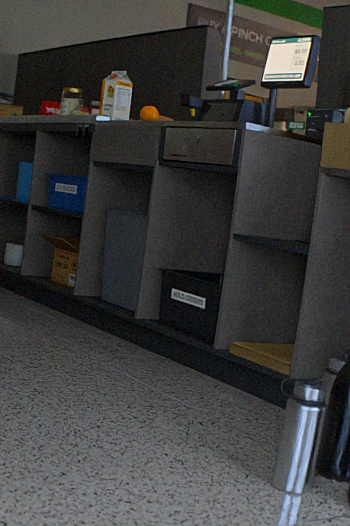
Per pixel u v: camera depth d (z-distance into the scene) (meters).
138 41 7.737
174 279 3.190
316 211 2.447
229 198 3.393
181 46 7.109
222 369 2.956
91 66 8.542
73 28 10.390
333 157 2.713
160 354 3.307
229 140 2.826
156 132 3.237
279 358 2.645
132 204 3.814
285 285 2.941
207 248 3.399
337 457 1.962
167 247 3.327
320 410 1.835
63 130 3.935
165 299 3.246
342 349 2.587
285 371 2.600
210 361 3.020
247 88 11.523
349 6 5.276
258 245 2.861
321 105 5.576
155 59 7.478
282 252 2.907
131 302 3.522
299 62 3.242
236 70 11.398
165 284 3.245
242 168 2.775
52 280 4.190
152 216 3.274
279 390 2.682
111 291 3.667
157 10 10.766
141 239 3.444
